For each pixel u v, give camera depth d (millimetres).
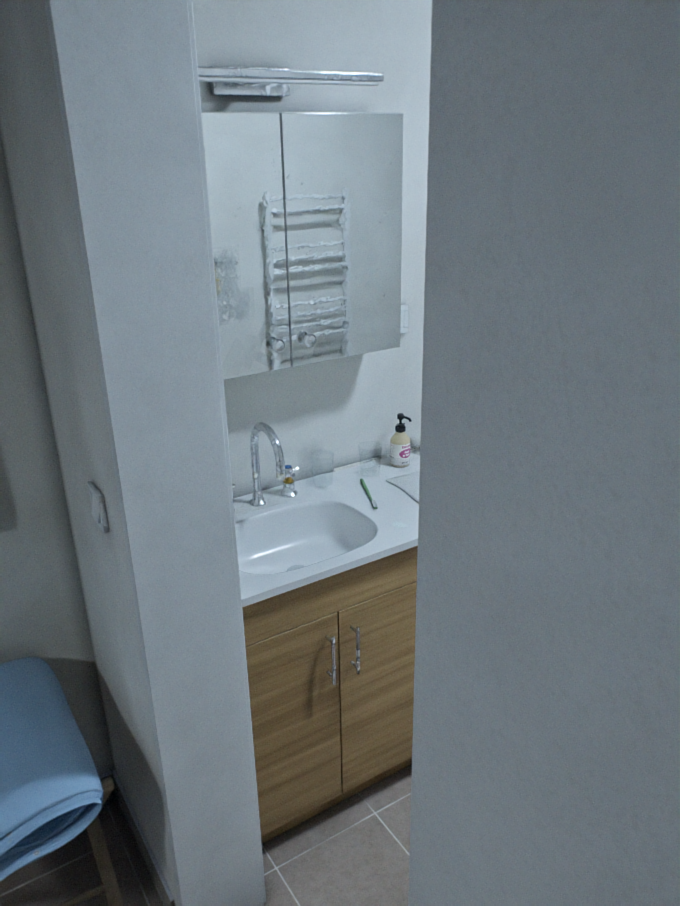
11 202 1584
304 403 2156
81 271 1216
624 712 341
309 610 1799
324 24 1828
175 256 1234
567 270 312
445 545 431
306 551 2073
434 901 542
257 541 2037
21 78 1270
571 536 344
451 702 463
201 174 1214
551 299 323
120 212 1165
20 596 1878
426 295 395
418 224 2169
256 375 2041
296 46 1808
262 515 2031
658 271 277
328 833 2090
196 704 1564
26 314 1672
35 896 1930
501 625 404
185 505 1396
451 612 441
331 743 1996
